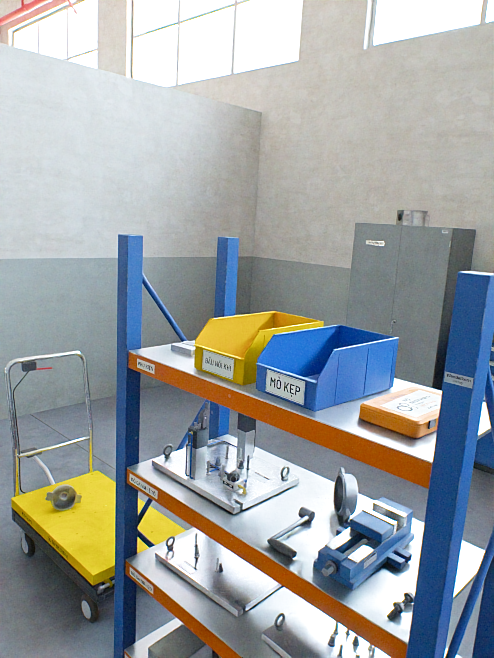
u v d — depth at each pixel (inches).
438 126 184.21
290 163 230.17
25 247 174.97
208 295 235.50
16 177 169.02
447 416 40.93
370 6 198.99
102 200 191.38
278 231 238.71
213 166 224.50
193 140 214.85
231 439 85.97
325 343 64.62
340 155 212.49
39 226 176.99
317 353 63.90
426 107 186.44
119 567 78.20
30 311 179.99
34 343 182.99
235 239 81.47
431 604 43.52
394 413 48.18
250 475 71.76
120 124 191.04
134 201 200.71
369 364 57.03
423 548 43.50
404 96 191.59
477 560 58.05
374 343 56.95
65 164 179.46
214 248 233.07
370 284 187.61
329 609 51.53
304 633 63.90
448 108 181.23
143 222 205.14
